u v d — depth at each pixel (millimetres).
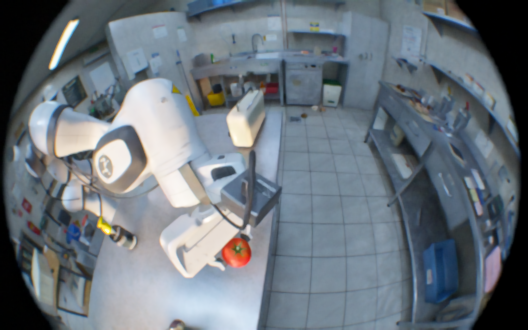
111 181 143
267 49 2316
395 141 1419
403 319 550
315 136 2040
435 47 521
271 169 559
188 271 189
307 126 2200
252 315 280
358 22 1291
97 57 1539
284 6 1598
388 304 710
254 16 1810
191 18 1774
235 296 314
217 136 723
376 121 1925
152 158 166
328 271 1030
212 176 190
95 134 196
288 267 1099
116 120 142
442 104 644
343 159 1735
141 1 956
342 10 1417
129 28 805
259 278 341
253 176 112
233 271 357
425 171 1203
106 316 202
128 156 143
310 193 1504
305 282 1005
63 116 107
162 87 150
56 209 1197
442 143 563
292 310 875
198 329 251
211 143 694
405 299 672
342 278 970
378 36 1344
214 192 163
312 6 1507
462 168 416
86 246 960
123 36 795
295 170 1707
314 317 812
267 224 434
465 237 448
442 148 536
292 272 1070
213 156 229
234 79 2881
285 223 1342
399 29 964
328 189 1508
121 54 900
